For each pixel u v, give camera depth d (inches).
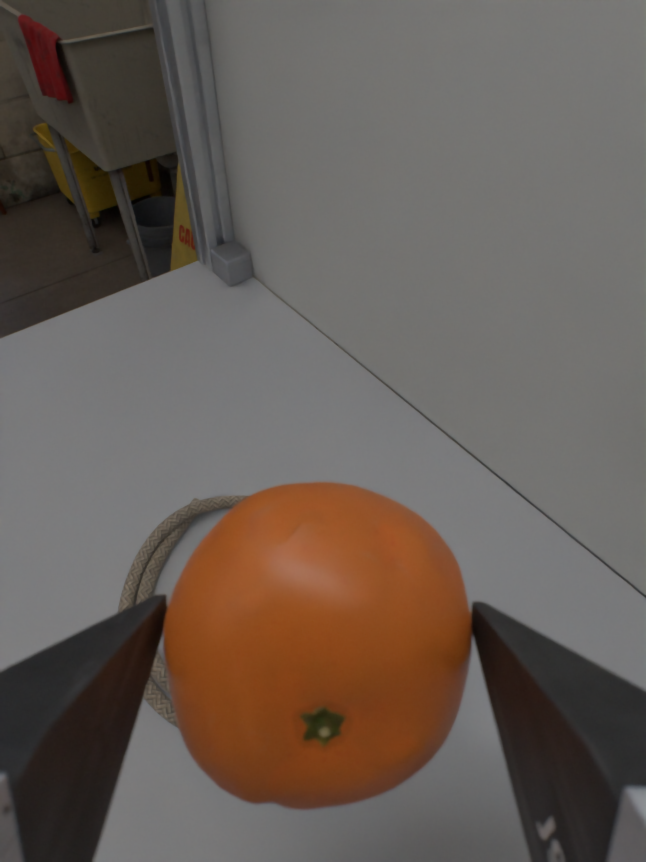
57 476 20.27
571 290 14.36
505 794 14.07
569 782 2.97
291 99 19.50
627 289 13.17
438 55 14.15
